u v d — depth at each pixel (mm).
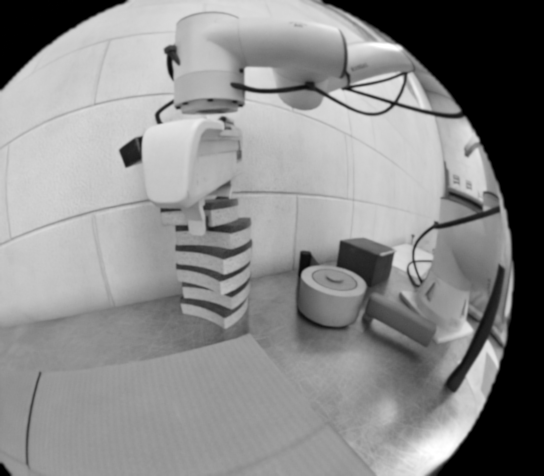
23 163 173
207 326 283
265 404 157
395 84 368
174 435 128
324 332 252
